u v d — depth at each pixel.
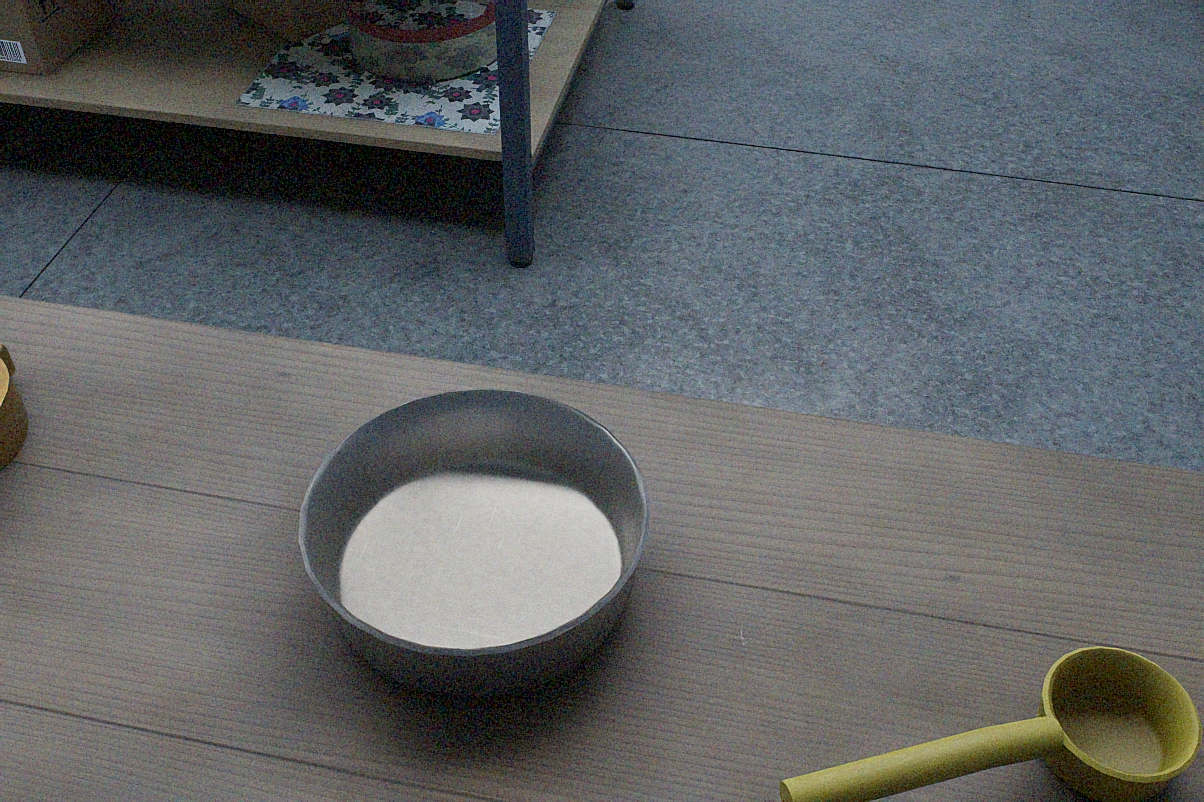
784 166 2.307
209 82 2.118
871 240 2.139
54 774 0.402
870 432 0.524
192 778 0.402
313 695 0.426
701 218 2.180
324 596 0.408
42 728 0.415
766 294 2.024
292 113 2.045
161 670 0.433
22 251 2.087
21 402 0.521
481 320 1.967
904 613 0.455
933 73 2.578
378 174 2.271
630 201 2.216
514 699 0.426
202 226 2.145
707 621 0.451
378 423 0.469
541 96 2.095
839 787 0.369
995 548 0.478
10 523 0.481
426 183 2.250
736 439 0.520
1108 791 0.387
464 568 0.463
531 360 1.898
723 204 2.213
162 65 2.161
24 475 0.500
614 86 2.518
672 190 2.243
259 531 0.480
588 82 2.529
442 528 0.477
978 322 1.979
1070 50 2.664
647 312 1.986
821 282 2.050
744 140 2.372
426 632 0.441
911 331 1.960
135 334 0.565
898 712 0.424
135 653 0.438
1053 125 2.431
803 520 0.488
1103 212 2.212
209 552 0.472
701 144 2.360
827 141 2.374
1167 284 2.059
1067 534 0.484
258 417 0.526
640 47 2.643
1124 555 0.476
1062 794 0.402
